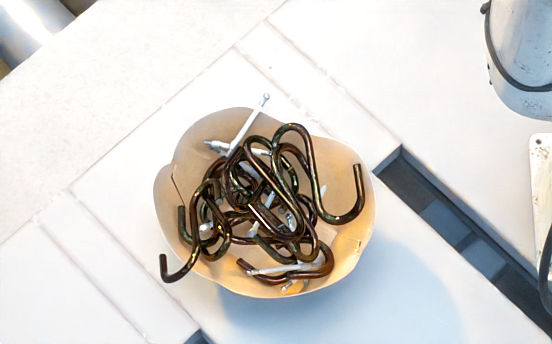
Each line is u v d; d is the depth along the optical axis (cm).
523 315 99.6
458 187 104.1
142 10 130.8
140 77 127.7
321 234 102.8
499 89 79.1
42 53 129.2
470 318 99.6
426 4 111.1
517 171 104.5
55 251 103.0
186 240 96.9
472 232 126.9
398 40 109.8
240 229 103.2
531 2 67.9
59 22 133.0
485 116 106.6
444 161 105.1
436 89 107.8
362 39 109.9
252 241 97.5
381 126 106.6
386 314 100.0
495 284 182.2
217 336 99.7
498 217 102.9
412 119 106.7
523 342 98.7
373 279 101.2
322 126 106.7
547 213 97.9
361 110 107.2
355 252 96.7
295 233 95.9
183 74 127.7
